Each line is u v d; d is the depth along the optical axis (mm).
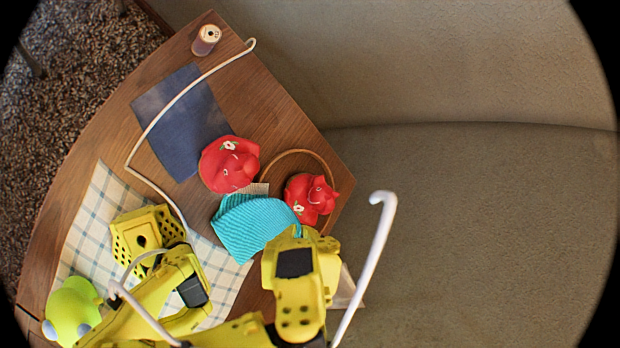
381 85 554
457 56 355
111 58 642
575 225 172
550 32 156
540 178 268
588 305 89
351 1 384
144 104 233
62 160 557
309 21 487
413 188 472
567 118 236
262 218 317
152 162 251
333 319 393
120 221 180
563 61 170
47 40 369
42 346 96
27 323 88
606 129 143
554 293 155
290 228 252
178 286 164
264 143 356
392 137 614
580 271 131
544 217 232
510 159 338
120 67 683
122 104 214
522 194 286
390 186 517
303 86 726
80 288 155
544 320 145
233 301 338
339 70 588
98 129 196
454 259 323
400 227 436
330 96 702
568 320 108
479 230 319
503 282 237
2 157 300
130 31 667
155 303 133
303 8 457
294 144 393
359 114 700
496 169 353
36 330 98
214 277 316
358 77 574
